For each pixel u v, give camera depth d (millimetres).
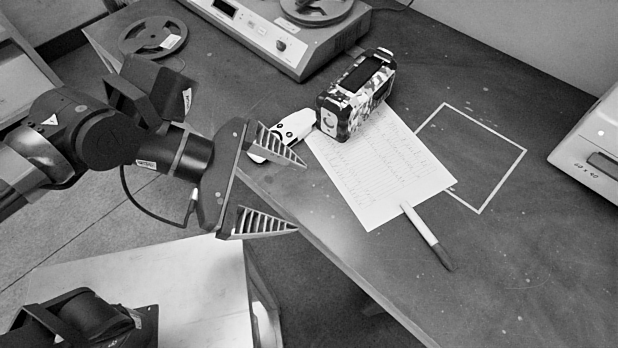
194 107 768
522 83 793
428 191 647
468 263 575
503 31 819
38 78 1710
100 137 297
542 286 554
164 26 921
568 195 639
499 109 753
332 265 1380
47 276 600
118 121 306
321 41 767
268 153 470
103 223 1491
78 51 2094
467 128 726
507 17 793
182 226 374
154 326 551
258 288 918
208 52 866
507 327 523
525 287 553
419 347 1221
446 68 823
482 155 689
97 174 1624
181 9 963
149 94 339
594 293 547
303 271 1369
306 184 660
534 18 755
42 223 1495
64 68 2015
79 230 1475
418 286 557
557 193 642
